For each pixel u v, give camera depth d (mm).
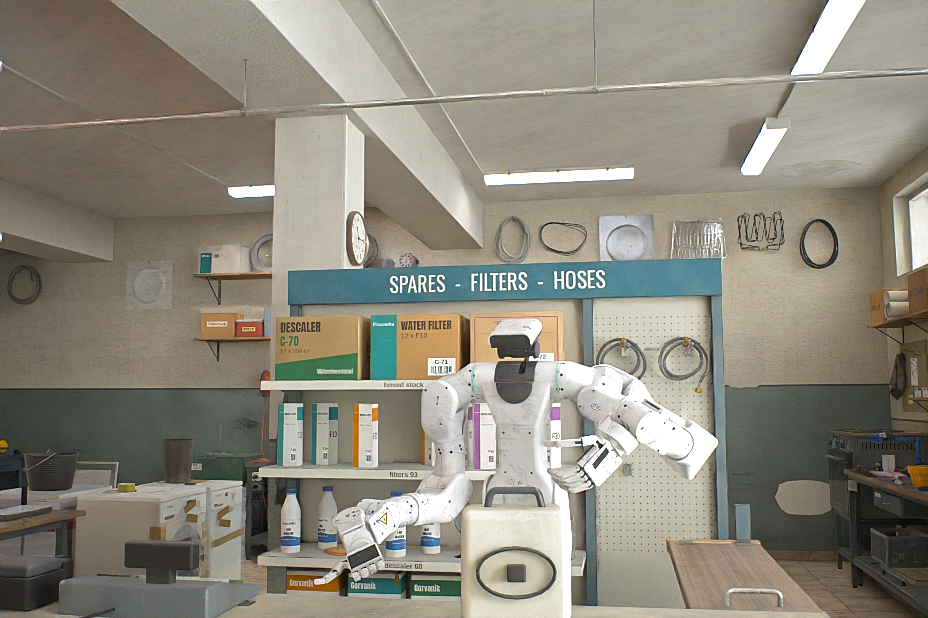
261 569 7178
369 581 3155
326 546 3248
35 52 4592
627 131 6051
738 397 7662
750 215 7800
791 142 6307
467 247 8136
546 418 2356
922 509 5147
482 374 2350
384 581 3147
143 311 8756
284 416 3230
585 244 8037
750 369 7666
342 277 3437
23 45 4497
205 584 1893
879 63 4791
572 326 3322
